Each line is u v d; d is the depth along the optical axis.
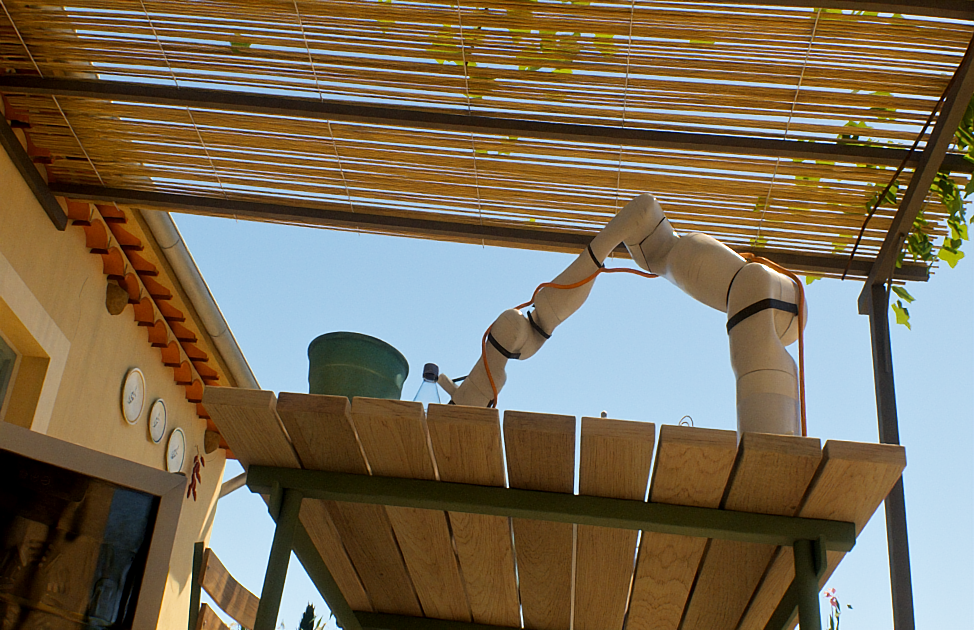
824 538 1.231
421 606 1.855
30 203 4.368
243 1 3.429
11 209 4.224
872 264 4.019
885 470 1.134
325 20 3.443
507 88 3.560
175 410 6.020
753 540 1.282
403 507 1.420
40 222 4.457
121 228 4.974
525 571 1.586
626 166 3.806
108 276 5.106
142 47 3.694
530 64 3.451
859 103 3.370
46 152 4.309
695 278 1.635
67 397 4.764
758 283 1.451
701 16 3.173
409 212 4.259
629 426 1.159
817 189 3.747
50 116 4.111
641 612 1.683
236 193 4.352
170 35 3.620
